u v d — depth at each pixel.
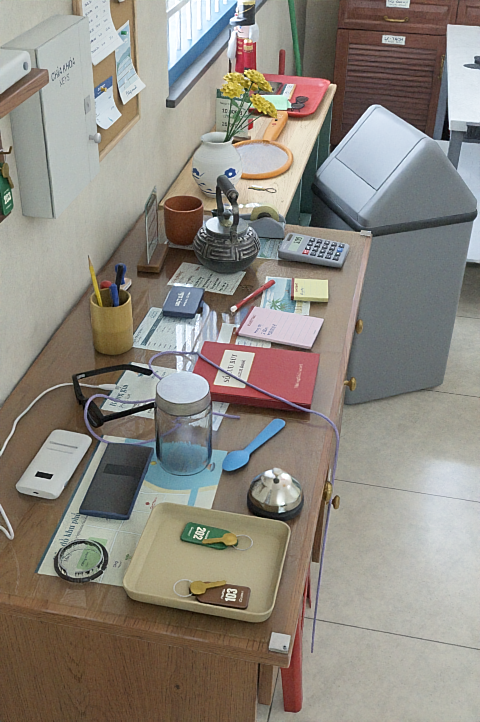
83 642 1.176
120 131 1.885
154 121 2.156
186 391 1.272
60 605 1.129
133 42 1.890
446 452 2.568
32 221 1.523
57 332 1.669
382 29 4.044
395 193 2.345
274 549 1.203
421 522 2.327
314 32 4.594
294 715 1.844
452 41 3.599
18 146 1.408
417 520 2.332
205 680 1.166
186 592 1.137
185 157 2.502
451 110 2.864
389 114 2.484
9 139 1.393
